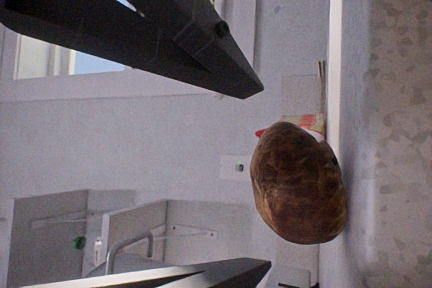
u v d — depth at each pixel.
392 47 0.058
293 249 0.626
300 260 0.619
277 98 0.695
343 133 0.108
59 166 0.965
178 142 0.793
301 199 0.079
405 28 0.057
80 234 0.879
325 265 0.244
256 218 0.693
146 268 0.344
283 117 0.408
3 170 1.079
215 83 0.089
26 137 1.042
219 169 0.740
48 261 0.776
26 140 1.041
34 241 0.736
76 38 0.075
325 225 0.079
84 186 0.915
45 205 0.763
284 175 0.082
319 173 0.078
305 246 0.617
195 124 0.777
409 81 0.056
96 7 0.077
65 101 0.978
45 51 1.195
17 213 0.692
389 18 0.059
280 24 0.706
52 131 0.991
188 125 0.785
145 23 0.081
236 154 0.725
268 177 0.087
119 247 0.322
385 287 0.055
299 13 0.690
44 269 0.765
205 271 0.065
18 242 0.696
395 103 0.057
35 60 1.154
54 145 0.982
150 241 0.385
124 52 0.079
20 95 1.044
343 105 0.111
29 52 1.129
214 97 0.726
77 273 0.872
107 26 0.076
